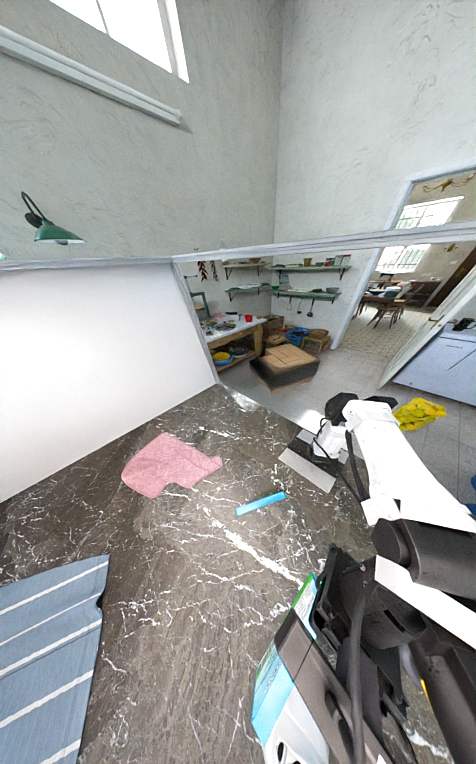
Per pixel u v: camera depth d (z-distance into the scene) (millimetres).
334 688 127
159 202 1317
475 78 995
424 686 116
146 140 1115
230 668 302
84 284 409
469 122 1080
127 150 1085
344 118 1351
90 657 315
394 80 1139
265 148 1616
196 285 1883
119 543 447
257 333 2092
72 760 250
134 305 506
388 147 1313
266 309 2997
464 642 115
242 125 1408
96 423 622
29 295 361
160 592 376
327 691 126
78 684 295
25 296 358
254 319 1984
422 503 160
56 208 1024
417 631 144
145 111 1043
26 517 504
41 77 806
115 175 1106
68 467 626
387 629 154
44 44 774
